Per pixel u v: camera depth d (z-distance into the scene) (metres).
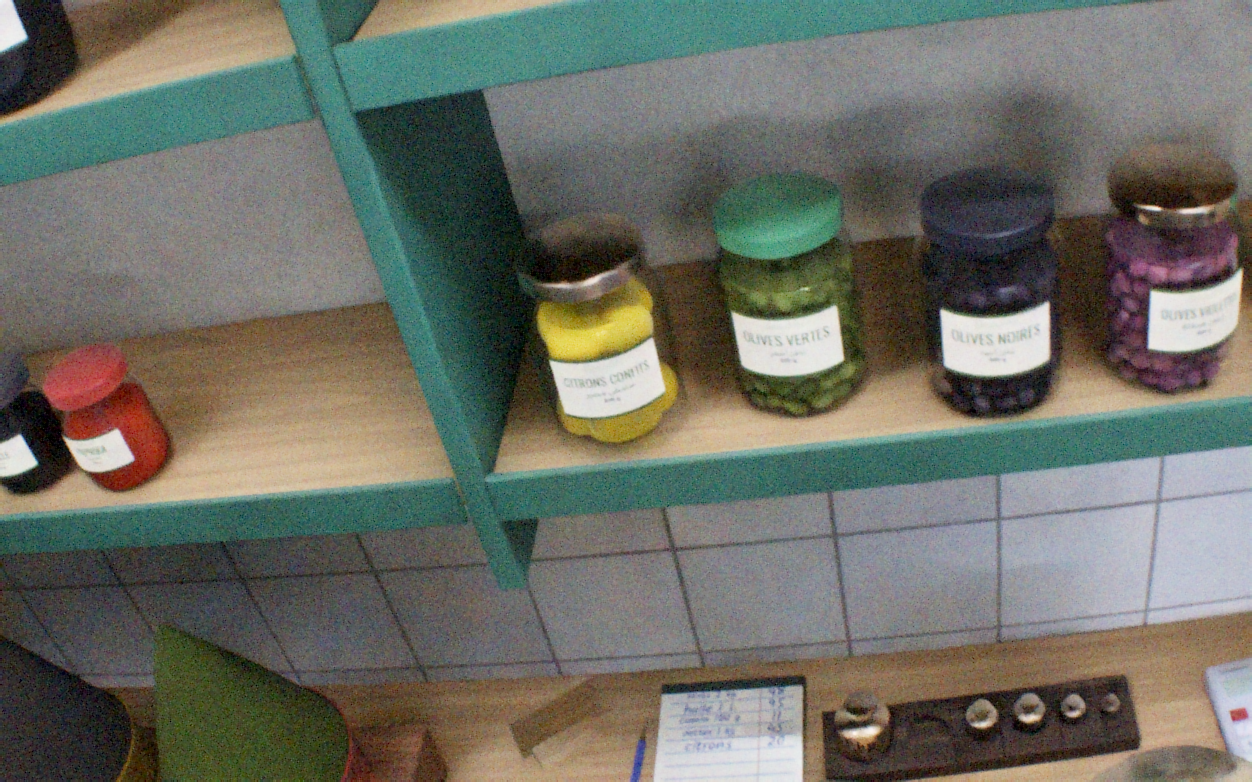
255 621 1.319
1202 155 0.696
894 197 0.929
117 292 1.064
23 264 1.056
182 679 0.992
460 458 0.810
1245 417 0.717
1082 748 1.073
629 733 1.231
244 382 0.985
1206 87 0.838
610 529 1.171
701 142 0.919
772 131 0.907
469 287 0.830
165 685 0.996
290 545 1.235
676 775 1.166
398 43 0.631
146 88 0.664
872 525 1.134
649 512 1.153
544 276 0.744
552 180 0.953
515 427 0.864
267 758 1.026
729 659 1.270
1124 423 0.731
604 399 0.774
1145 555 1.124
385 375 0.948
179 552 1.264
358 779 1.102
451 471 0.842
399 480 0.846
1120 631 1.183
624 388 0.771
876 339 0.852
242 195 0.989
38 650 1.412
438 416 0.790
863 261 0.928
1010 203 0.699
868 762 1.119
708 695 1.234
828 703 1.205
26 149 0.692
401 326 0.749
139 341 1.077
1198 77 0.835
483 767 1.236
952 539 1.135
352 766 1.094
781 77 0.880
